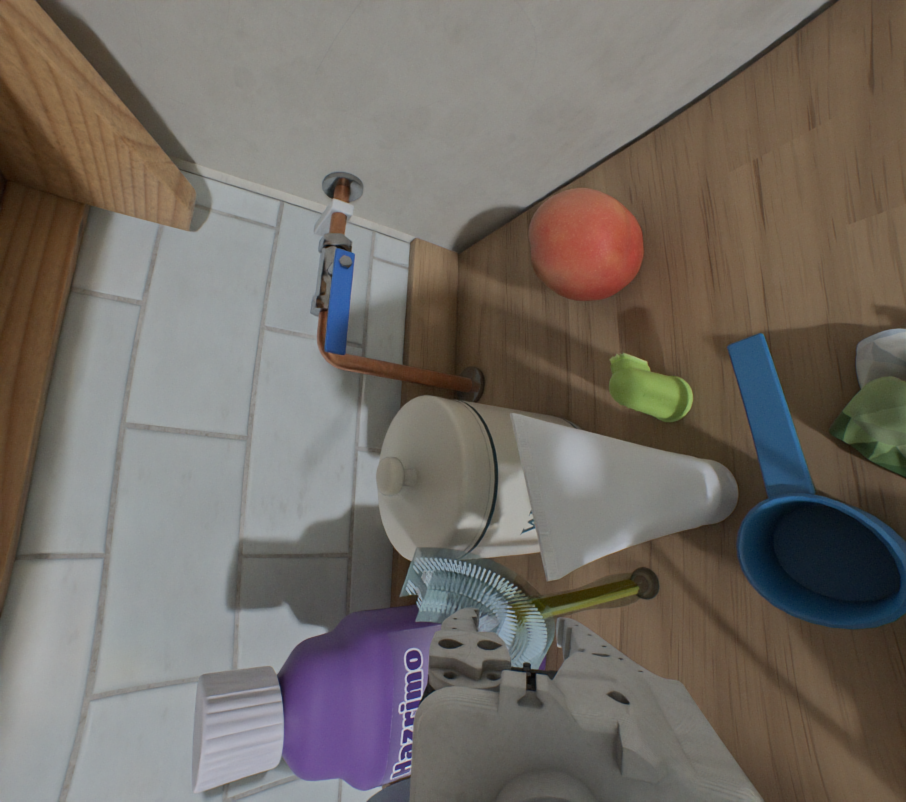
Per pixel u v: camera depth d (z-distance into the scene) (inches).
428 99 11.49
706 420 9.42
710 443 9.27
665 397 9.25
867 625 5.80
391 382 17.54
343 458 16.04
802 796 7.18
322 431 15.75
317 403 15.78
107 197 11.26
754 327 8.72
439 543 9.40
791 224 8.30
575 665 3.63
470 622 5.96
